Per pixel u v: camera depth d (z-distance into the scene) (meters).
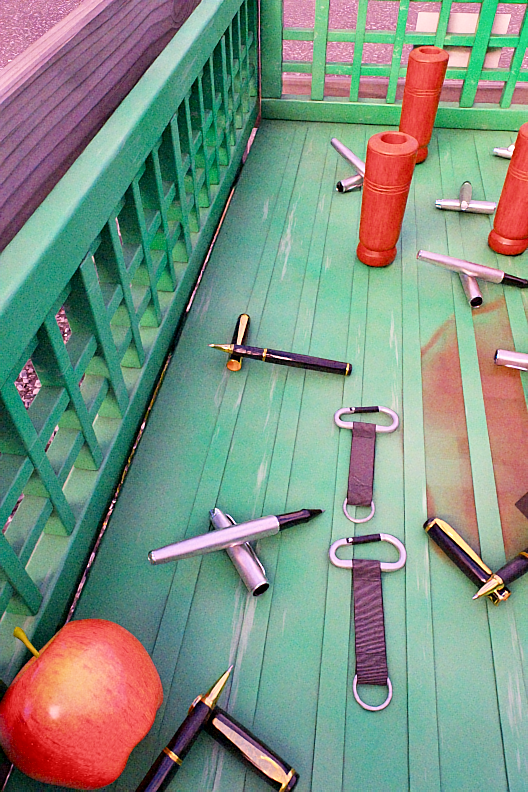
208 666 0.353
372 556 0.401
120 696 0.283
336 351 0.541
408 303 0.586
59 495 0.352
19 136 0.343
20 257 0.294
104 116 0.459
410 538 0.408
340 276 0.620
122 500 0.432
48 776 0.275
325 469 0.450
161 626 0.368
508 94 0.823
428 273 0.623
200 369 0.526
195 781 0.314
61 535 0.374
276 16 0.795
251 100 0.855
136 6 0.506
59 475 0.353
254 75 0.842
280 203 0.721
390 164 0.542
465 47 0.808
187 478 0.445
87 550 0.408
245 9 0.736
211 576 0.391
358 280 0.613
